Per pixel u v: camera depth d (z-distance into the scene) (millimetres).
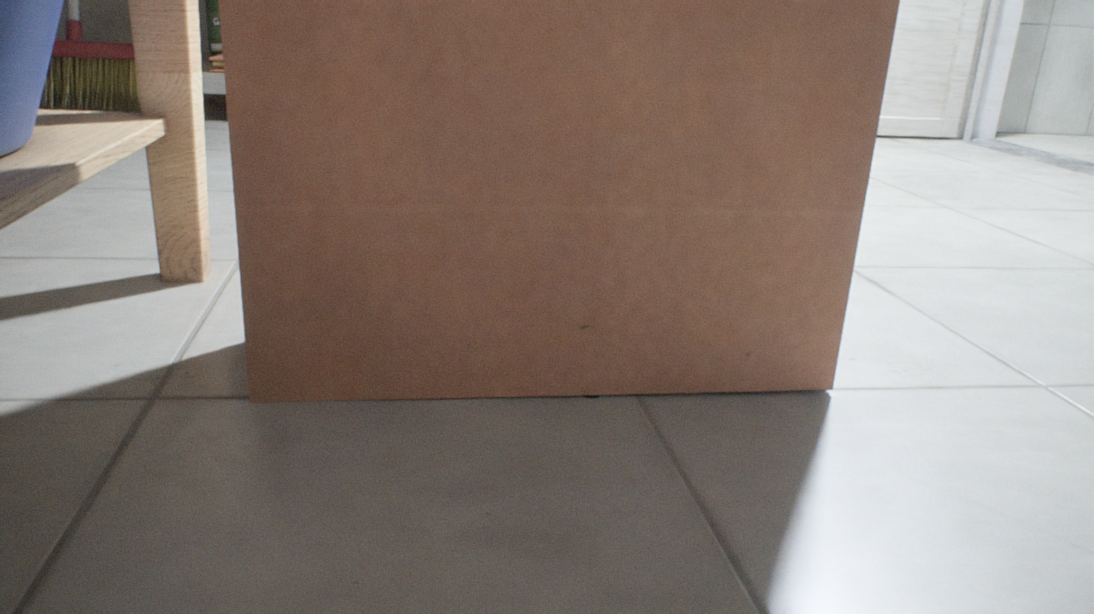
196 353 704
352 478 536
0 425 574
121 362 679
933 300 952
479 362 644
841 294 669
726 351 672
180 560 450
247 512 495
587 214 624
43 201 535
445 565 459
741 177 630
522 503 520
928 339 832
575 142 606
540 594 441
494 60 582
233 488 518
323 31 556
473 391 649
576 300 642
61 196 1178
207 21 2027
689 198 630
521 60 585
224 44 546
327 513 498
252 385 622
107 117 791
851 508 535
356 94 571
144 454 549
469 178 603
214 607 418
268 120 566
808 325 674
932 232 1266
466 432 601
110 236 1009
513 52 583
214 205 1178
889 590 460
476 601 433
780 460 588
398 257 610
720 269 650
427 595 435
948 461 600
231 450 560
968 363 778
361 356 627
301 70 561
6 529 467
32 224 1039
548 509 515
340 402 634
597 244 631
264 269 596
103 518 482
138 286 850
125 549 457
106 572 438
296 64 559
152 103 808
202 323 767
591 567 464
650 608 435
